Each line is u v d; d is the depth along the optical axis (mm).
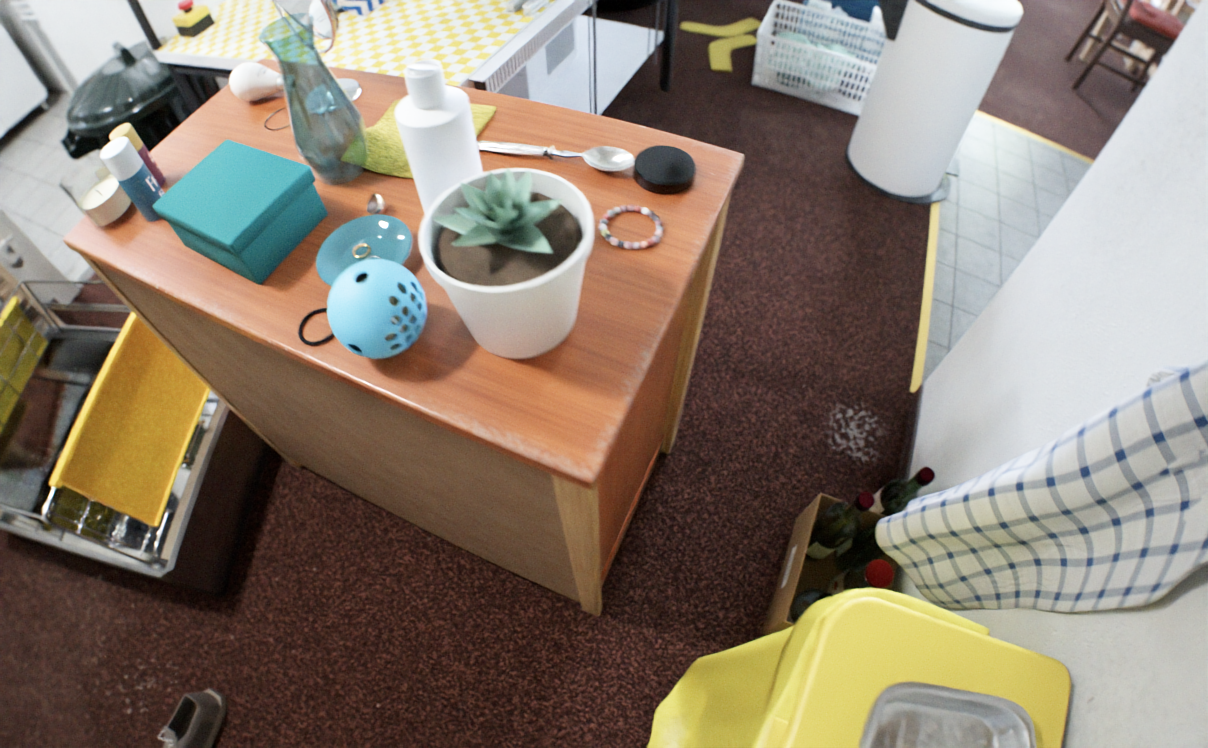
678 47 2276
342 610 1169
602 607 1184
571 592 1066
